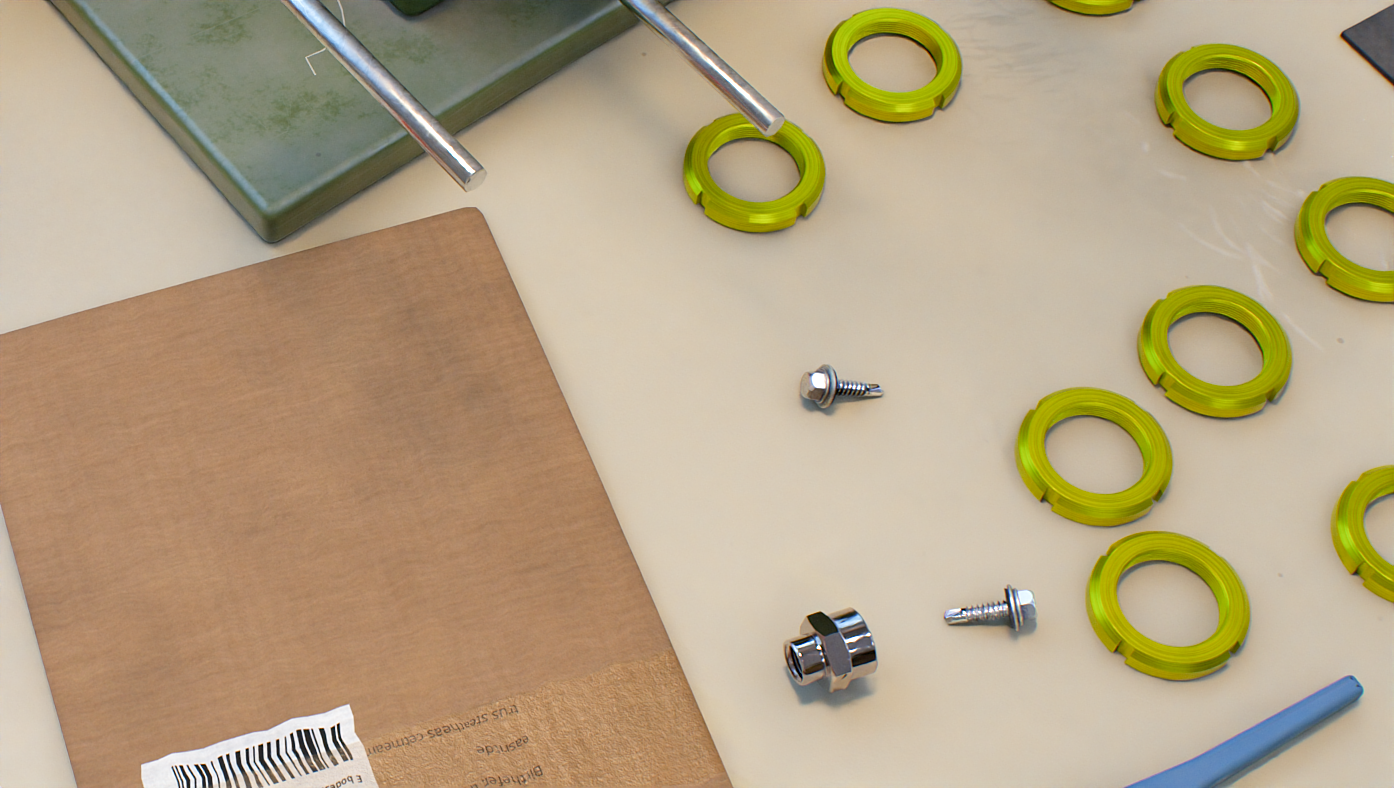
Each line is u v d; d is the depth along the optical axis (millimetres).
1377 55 920
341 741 784
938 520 822
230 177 899
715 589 813
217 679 800
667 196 906
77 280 901
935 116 920
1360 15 935
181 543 829
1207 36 934
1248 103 914
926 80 930
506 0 937
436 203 911
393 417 853
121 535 833
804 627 784
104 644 809
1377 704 773
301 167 897
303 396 861
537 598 809
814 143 906
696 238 895
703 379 860
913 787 768
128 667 804
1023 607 788
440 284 884
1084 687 784
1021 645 794
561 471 836
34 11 978
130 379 869
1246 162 897
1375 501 815
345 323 877
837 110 924
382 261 892
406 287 884
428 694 792
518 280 889
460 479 836
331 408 857
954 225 891
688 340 870
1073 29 940
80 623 814
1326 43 929
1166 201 891
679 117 927
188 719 792
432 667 797
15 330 885
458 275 886
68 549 831
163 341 878
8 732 799
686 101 931
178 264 903
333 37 755
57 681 803
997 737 776
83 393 867
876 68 935
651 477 839
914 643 797
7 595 828
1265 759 766
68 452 854
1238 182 894
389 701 791
